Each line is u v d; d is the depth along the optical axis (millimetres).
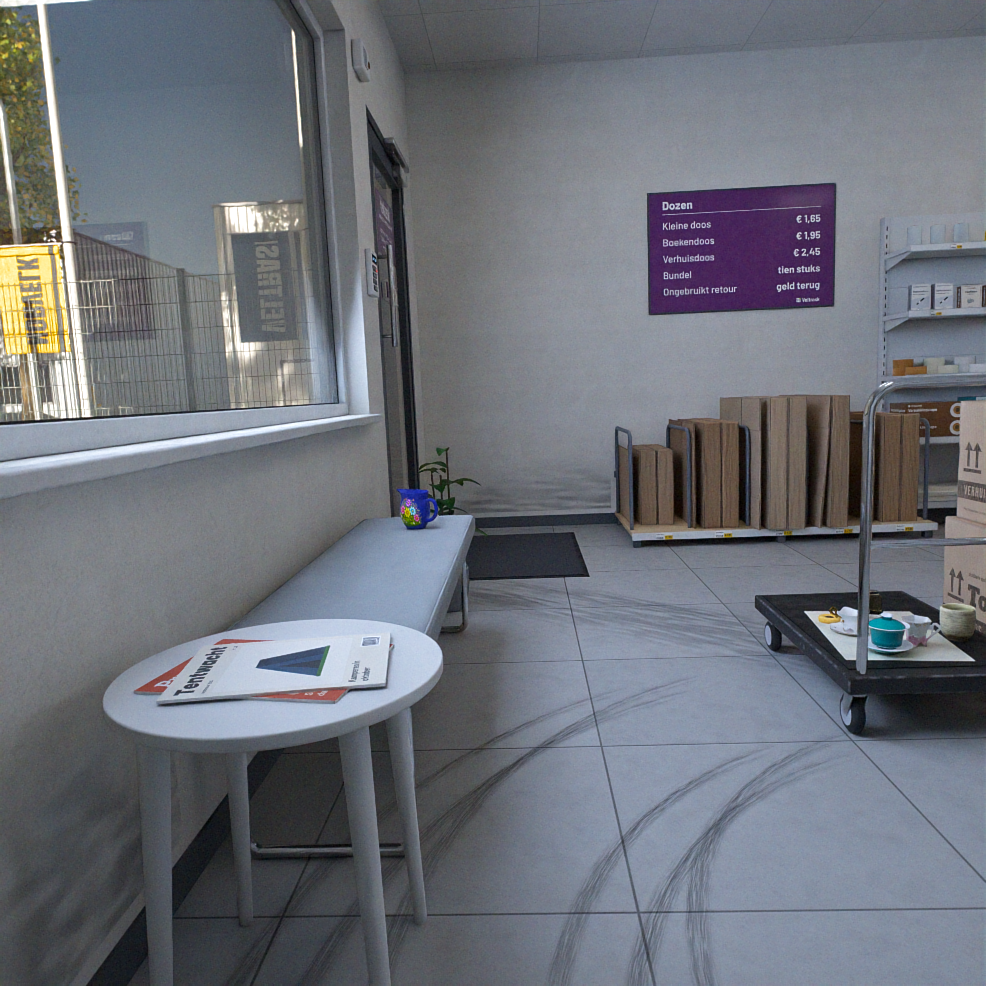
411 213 4692
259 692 952
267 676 1007
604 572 3616
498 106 4605
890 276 4592
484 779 1727
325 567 1985
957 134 4519
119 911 1158
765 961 1148
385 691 958
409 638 1164
